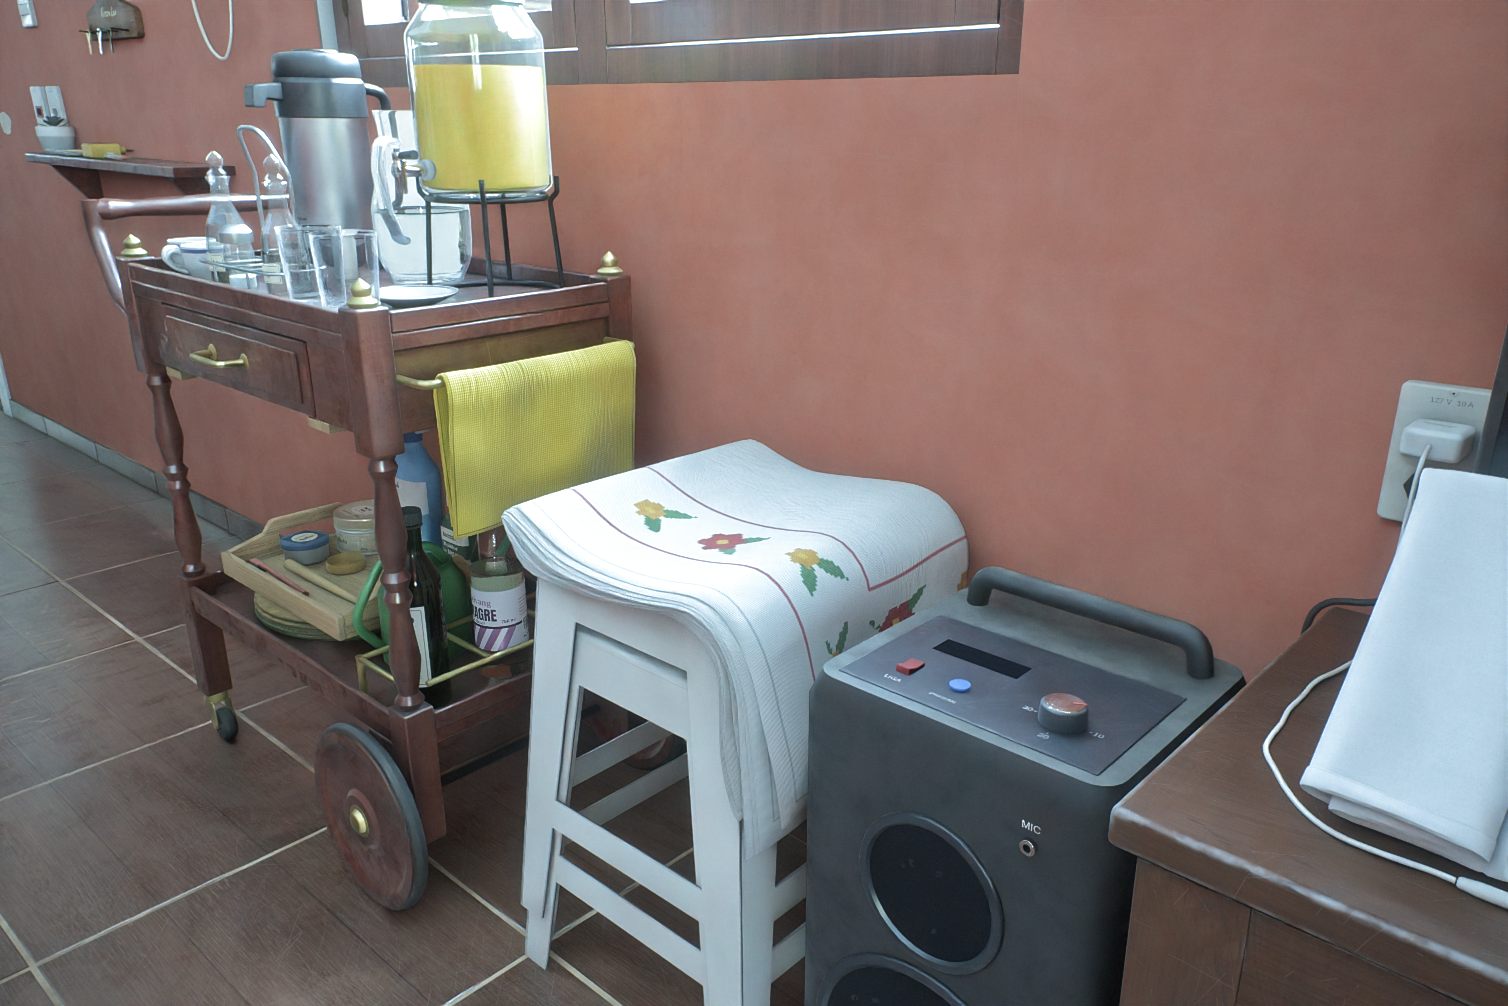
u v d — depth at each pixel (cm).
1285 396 99.8
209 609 171.3
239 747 182.8
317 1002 130.9
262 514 260.4
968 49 115.4
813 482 125.2
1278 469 101.7
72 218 294.5
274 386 137.0
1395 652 69.2
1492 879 64.2
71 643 218.7
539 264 167.4
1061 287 111.5
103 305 295.6
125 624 226.6
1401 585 70.8
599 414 137.8
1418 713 67.3
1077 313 111.1
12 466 325.9
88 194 273.8
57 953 139.2
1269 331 99.3
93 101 265.5
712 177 139.5
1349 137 91.6
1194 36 97.6
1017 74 109.3
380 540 128.6
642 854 117.4
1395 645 69.4
